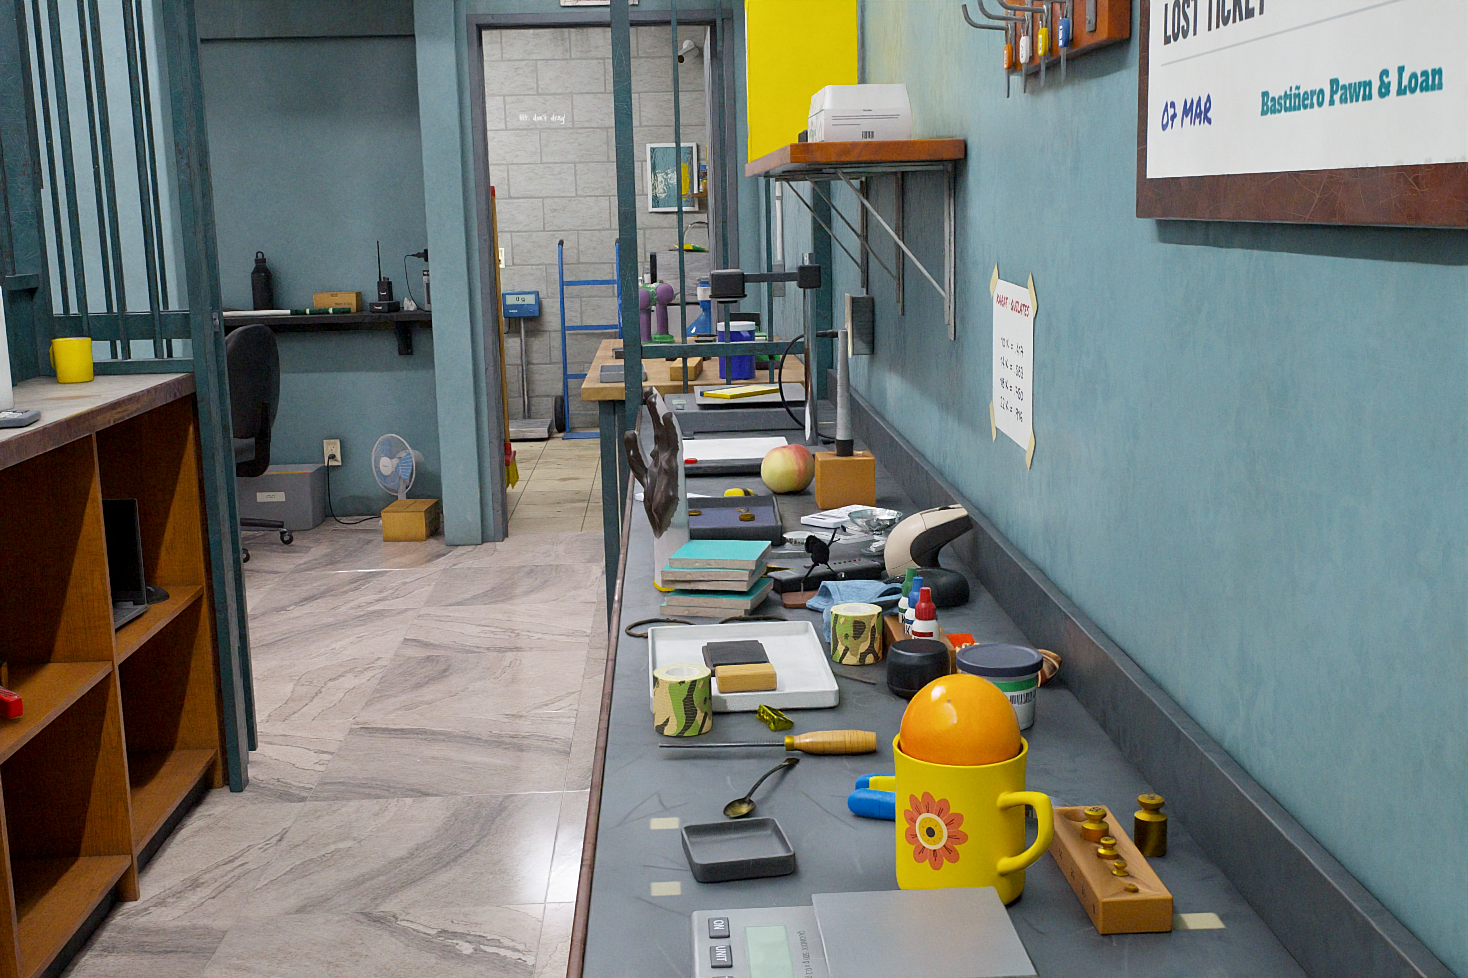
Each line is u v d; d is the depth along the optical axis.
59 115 3.672
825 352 3.633
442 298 6.255
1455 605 0.767
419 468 6.929
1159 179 1.150
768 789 1.232
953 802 0.994
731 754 1.312
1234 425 1.058
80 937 2.979
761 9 2.867
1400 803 0.833
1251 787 1.023
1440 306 0.772
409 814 3.593
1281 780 0.997
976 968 0.845
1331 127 0.852
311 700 4.450
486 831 3.483
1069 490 1.504
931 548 1.865
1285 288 0.964
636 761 1.301
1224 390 1.075
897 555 1.872
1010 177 1.715
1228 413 1.069
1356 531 0.875
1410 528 0.811
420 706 4.370
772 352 3.638
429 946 2.948
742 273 2.689
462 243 6.221
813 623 1.709
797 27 2.875
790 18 2.872
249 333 6.138
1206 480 1.117
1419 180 0.756
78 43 5.177
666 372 4.275
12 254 3.630
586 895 1.052
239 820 3.585
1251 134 0.968
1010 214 1.721
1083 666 1.403
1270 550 1.002
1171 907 0.974
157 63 5.202
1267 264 0.991
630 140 3.532
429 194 6.183
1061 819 1.096
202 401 3.594
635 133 9.445
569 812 3.578
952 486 2.105
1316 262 0.917
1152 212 1.169
